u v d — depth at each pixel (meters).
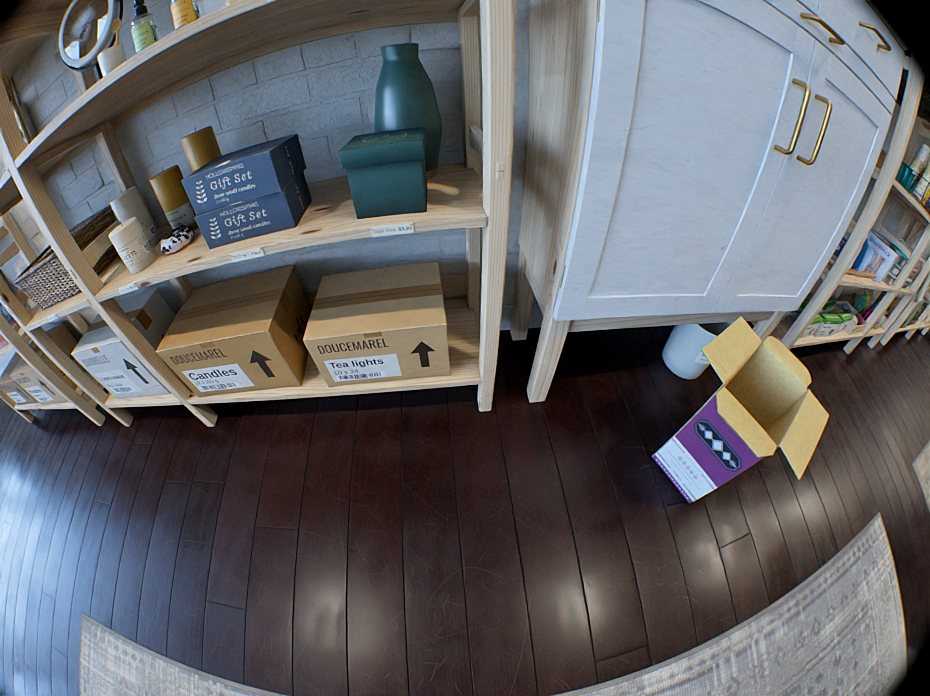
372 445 0.816
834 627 0.272
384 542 0.655
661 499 0.658
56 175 0.409
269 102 0.484
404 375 0.745
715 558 0.533
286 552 0.634
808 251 0.450
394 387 0.750
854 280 0.522
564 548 0.619
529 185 0.630
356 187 0.421
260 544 0.643
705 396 0.832
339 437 0.835
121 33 0.237
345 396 0.921
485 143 0.373
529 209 0.661
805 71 0.171
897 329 0.741
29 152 0.183
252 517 0.687
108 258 0.535
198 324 0.648
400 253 0.820
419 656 0.488
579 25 0.260
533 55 0.427
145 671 0.361
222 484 0.743
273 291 0.698
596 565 0.584
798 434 0.387
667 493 0.665
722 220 0.424
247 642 0.481
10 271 0.538
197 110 0.453
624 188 0.397
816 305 0.613
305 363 0.802
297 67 0.438
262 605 0.545
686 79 0.256
